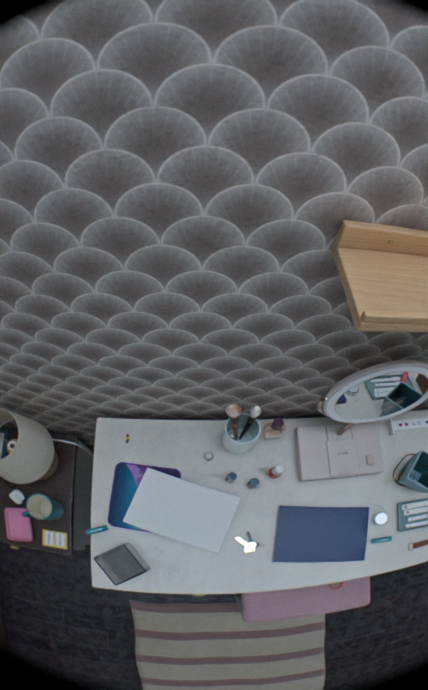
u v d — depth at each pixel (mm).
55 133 255
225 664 963
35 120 238
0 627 880
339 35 179
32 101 219
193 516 721
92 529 680
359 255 384
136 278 442
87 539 993
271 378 708
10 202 317
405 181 312
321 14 162
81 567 1202
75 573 1181
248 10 163
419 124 249
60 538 823
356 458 794
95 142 271
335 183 322
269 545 700
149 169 305
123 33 176
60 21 152
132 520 702
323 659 971
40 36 161
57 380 700
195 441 834
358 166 302
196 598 1172
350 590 854
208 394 769
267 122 264
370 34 173
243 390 756
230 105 248
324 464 787
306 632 1072
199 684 880
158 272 435
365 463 790
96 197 328
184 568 659
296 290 473
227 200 343
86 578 1174
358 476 799
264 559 680
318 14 162
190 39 188
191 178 317
